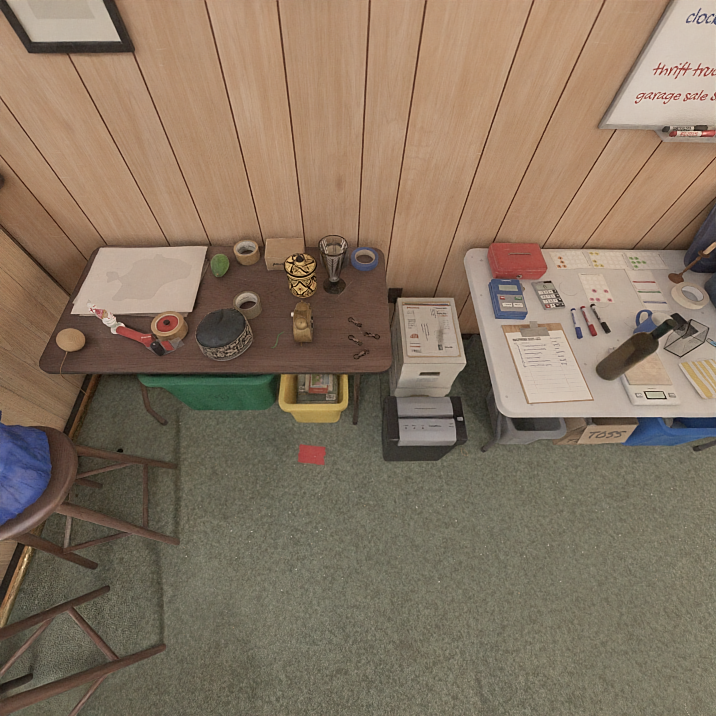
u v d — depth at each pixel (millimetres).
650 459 1856
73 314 1339
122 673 1393
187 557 1594
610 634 1485
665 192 1359
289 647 1443
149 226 1472
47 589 1524
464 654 1443
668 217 1457
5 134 1158
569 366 1265
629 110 1104
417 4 900
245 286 1424
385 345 1297
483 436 1900
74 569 1562
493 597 1541
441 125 1146
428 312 1671
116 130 1150
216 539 1632
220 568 1575
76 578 1546
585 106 1103
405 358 1551
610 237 1543
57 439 1103
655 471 1826
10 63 997
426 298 1721
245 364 1247
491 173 1287
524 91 1067
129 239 1528
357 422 1907
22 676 1338
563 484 1784
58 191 1333
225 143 1188
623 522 1702
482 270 1493
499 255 1437
